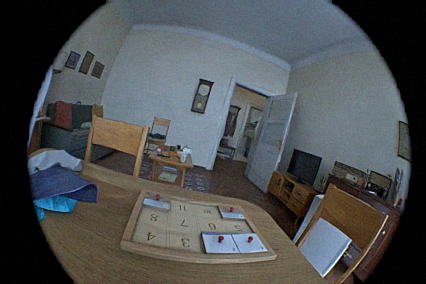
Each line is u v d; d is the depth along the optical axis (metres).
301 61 2.974
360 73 1.378
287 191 2.366
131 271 0.148
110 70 2.733
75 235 0.143
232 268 0.217
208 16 2.278
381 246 0.505
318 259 0.637
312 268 0.224
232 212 0.395
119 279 0.123
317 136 2.402
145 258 0.185
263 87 3.534
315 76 2.547
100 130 0.688
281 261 0.250
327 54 2.099
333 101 2.067
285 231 1.757
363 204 0.391
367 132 1.365
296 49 2.623
